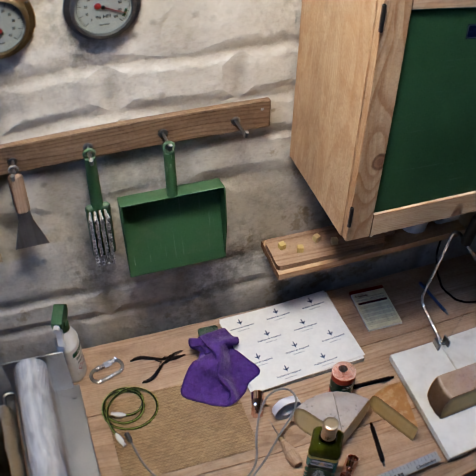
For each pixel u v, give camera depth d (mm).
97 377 1619
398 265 1996
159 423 1529
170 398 1585
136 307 1701
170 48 1244
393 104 1116
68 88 1219
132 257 1451
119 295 1649
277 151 1520
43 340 1658
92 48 1183
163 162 1424
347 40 1114
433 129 1201
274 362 1669
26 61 1147
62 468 1247
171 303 1736
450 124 1208
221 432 1522
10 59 1130
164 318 1765
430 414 1551
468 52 1103
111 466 1432
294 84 1411
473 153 1288
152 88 1291
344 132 1210
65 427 1486
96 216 1361
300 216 1689
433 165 1268
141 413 1538
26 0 1055
